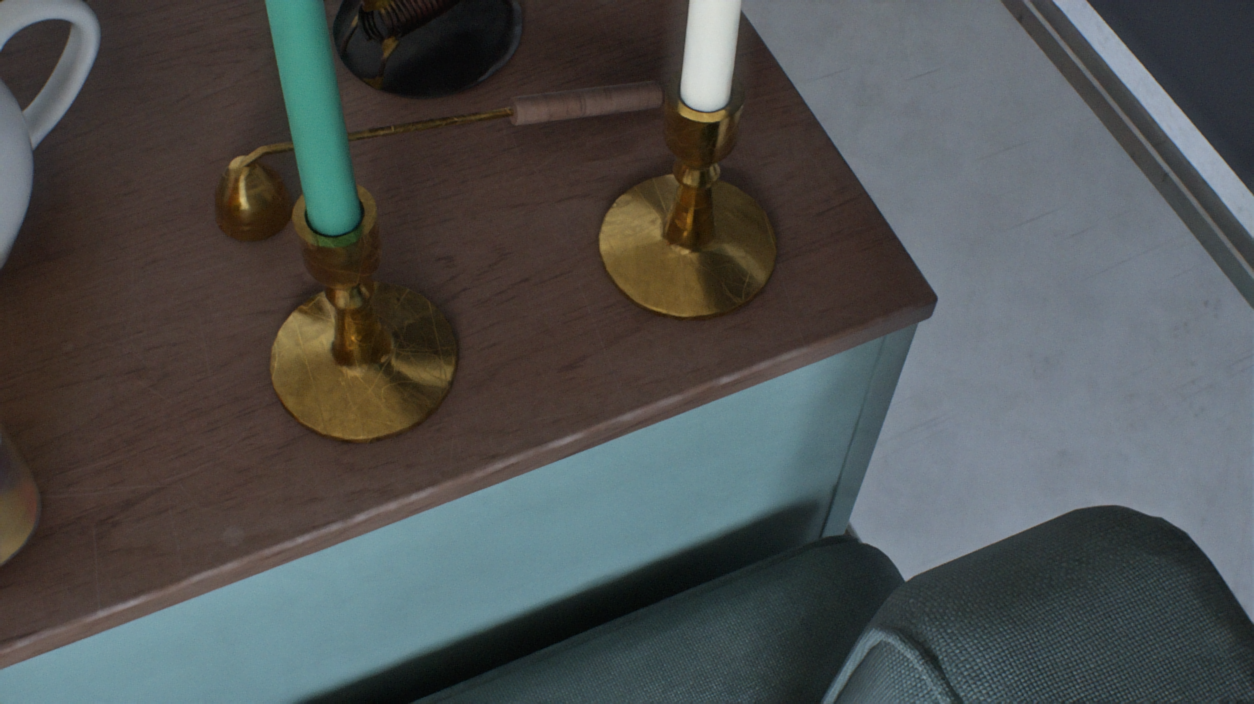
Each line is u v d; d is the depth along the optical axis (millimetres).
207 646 702
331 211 589
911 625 530
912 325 744
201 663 713
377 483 666
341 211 591
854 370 762
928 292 731
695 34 609
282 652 741
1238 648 517
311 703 807
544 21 816
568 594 835
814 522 909
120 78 786
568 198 753
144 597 634
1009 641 508
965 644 510
